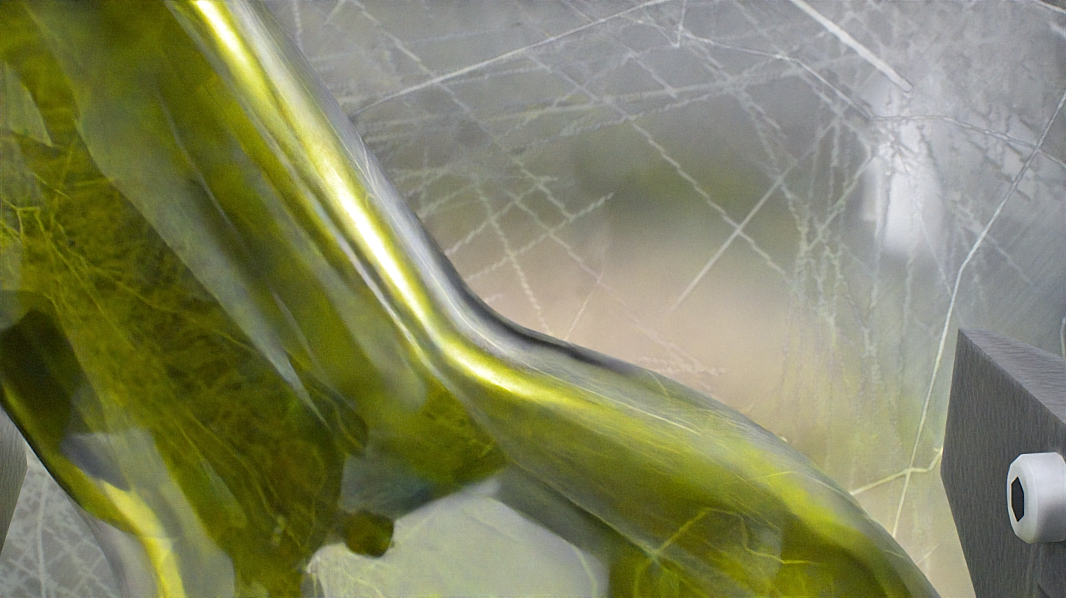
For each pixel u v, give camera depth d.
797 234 0.161
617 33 0.156
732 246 0.162
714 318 0.164
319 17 0.155
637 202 0.160
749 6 0.155
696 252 0.162
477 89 0.157
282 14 0.155
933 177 0.160
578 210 0.160
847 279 0.163
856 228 0.161
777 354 0.165
